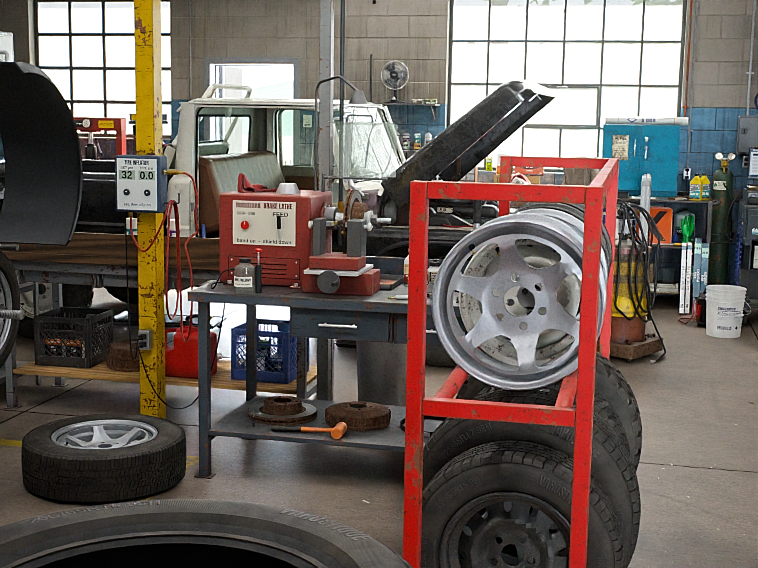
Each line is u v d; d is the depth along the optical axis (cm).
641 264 760.7
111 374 613.3
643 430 601.7
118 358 620.9
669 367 753.8
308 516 141.9
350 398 658.5
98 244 596.3
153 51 551.1
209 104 753.8
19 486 496.8
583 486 267.8
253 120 912.3
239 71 1207.8
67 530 138.4
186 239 584.6
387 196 750.0
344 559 130.4
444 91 1067.9
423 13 1061.8
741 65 1004.9
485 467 318.5
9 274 521.1
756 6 995.0
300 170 927.9
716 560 426.9
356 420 512.6
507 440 333.2
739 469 537.7
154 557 150.3
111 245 594.7
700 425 613.3
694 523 465.3
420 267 269.1
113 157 1154.0
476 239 305.3
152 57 551.3
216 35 1110.6
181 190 755.5
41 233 547.4
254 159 861.7
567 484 314.1
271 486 502.3
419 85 1072.4
